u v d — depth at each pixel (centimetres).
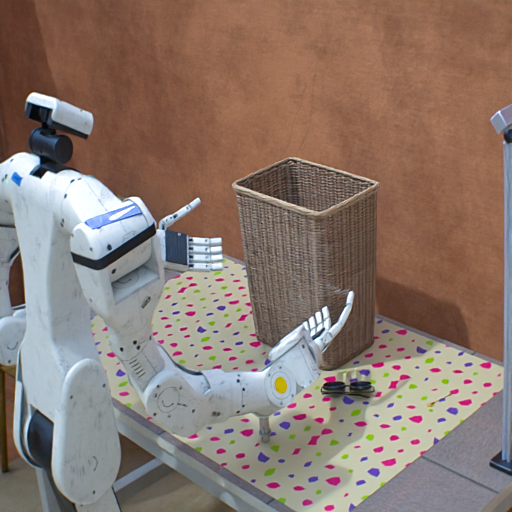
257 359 258.4
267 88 298.5
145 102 348.3
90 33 364.3
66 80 385.6
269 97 298.9
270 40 292.2
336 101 278.3
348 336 250.0
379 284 283.8
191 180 339.2
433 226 262.9
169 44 329.5
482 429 219.6
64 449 198.6
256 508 209.8
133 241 181.3
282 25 286.7
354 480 208.6
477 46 237.1
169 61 331.8
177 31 324.5
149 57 339.8
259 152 308.8
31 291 201.5
